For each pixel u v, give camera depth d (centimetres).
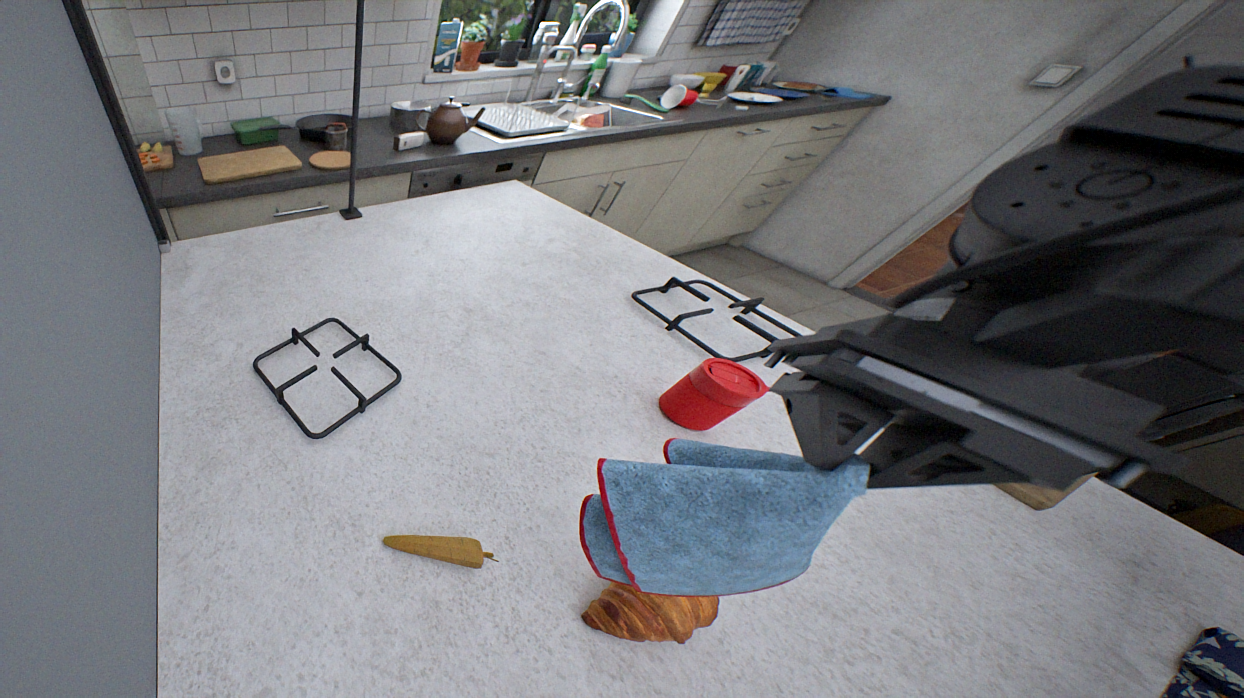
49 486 27.0
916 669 34.2
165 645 37.6
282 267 90.2
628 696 33.8
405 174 124.8
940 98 158.7
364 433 55.3
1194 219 12.1
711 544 23.9
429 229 102.4
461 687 34.6
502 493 48.1
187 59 129.2
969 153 155.2
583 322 72.1
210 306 79.6
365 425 56.3
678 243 209.3
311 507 47.5
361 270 88.1
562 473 49.8
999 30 143.1
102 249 51.9
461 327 72.1
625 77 171.6
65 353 34.3
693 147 157.1
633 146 146.5
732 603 38.6
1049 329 14.5
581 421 55.6
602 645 36.5
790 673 34.4
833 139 183.0
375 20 137.7
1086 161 14.0
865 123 179.3
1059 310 14.2
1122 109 13.4
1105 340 13.6
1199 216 12.0
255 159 119.8
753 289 201.4
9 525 22.2
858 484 19.1
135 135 140.7
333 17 133.2
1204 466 103.4
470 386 61.3
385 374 63.8
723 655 35.6
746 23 176.4
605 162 148.1
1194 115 12.4
